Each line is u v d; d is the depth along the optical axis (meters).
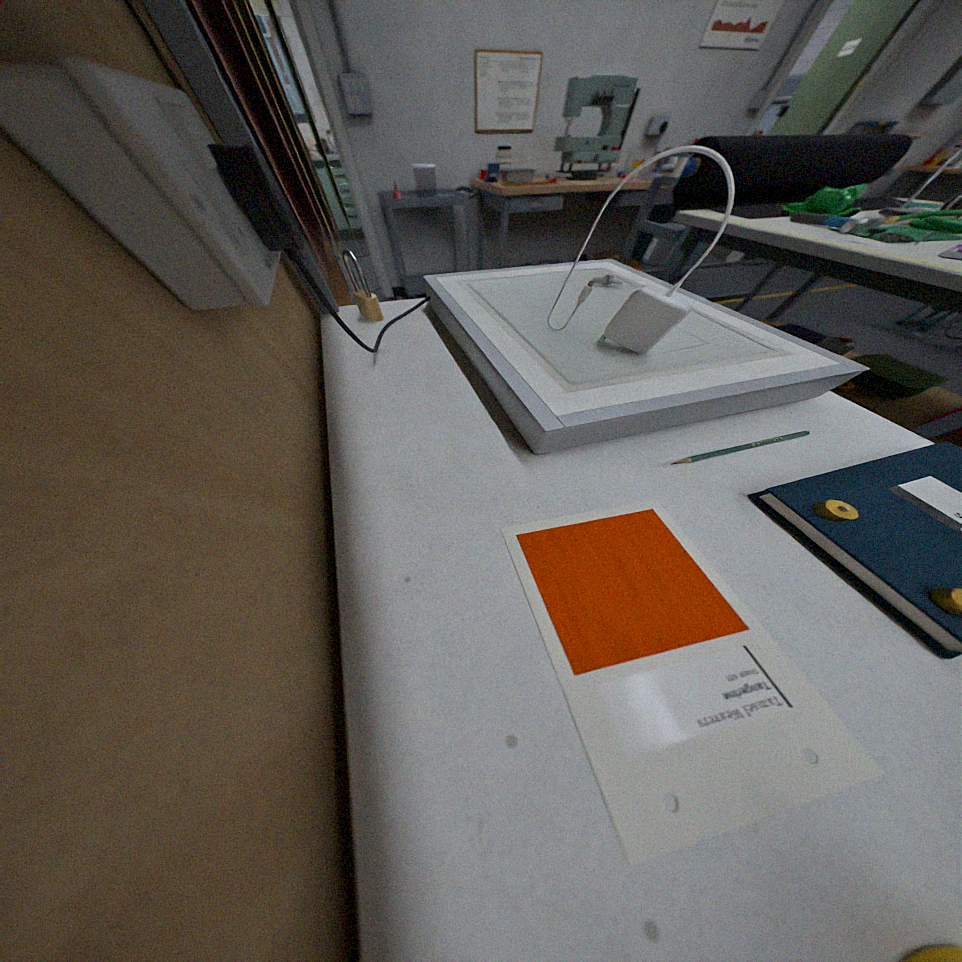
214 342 0.163
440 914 0.105
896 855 0.113
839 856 0.113
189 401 0.128
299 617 0.147
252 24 0.400
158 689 0.078
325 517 0.221
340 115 1.621
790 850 0.114
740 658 0.154
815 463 0.245
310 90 3.041
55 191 0.102
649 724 0.137
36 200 0.094
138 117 0.099
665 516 0.211
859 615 0.169
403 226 2.178
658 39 1.666
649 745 0.133
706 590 0.177
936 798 0.123
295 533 0.172
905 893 0.107
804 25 1.759
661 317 0.234
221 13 0.369
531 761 0.130
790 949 0.100
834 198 0.923
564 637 0.161
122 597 0.078
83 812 0.059
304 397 0.271
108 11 0.181
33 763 0.055
